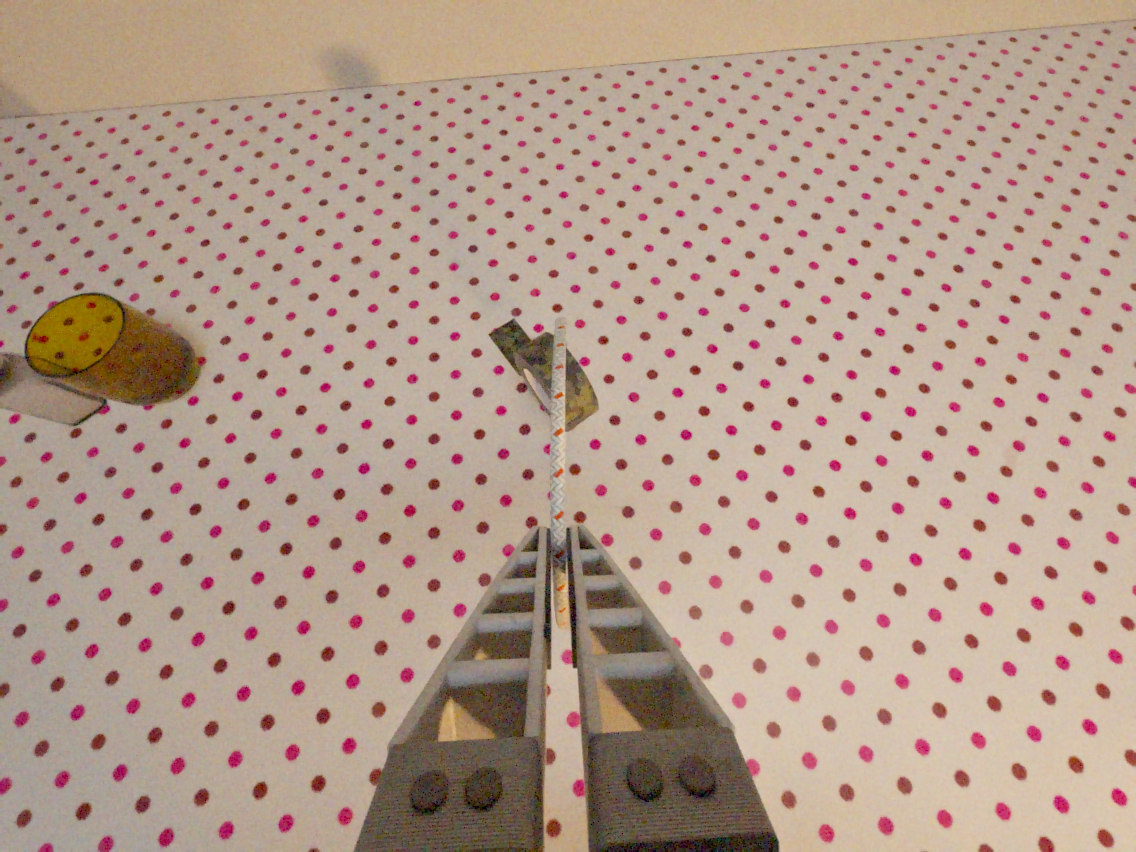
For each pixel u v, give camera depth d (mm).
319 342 423
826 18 522
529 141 507
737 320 424
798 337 417
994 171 481
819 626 335
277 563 356
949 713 315
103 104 529
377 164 498
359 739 315
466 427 392
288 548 360
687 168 489
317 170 497
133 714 323
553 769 308
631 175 487
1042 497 365
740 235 458
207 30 470
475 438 389
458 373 410
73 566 358
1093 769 303
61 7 440
